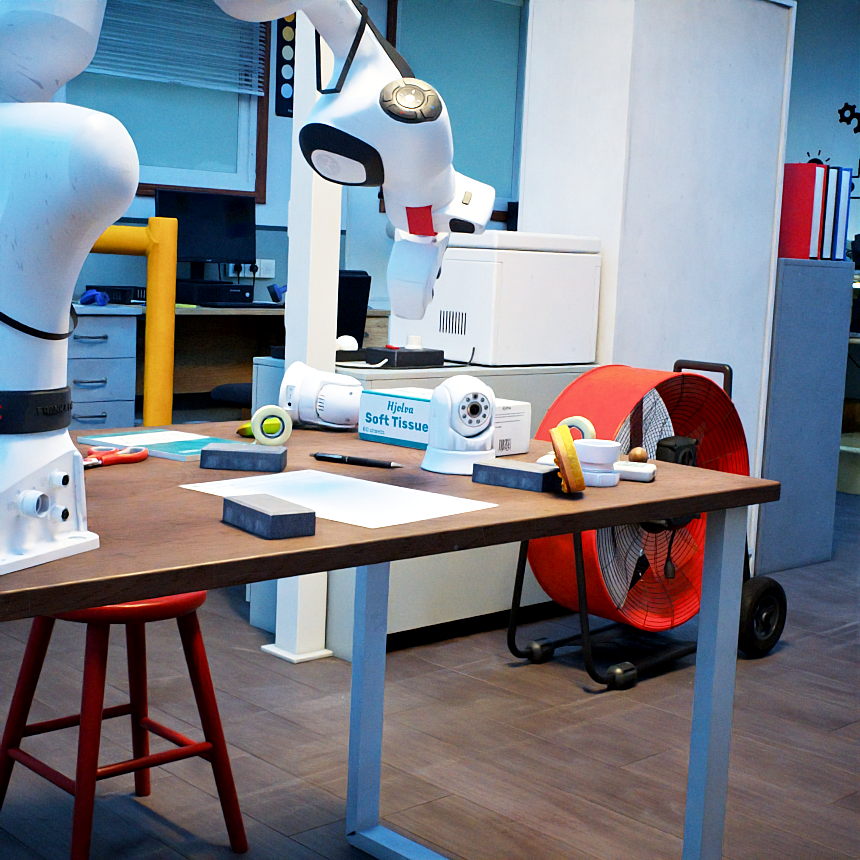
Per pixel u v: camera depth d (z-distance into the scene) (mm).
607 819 2577
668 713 3199
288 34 6668
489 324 3693
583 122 4035
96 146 1161
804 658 3704
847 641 3895
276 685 3268
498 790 2691
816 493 4852
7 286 1193
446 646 3658
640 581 3786
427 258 1699
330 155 1610
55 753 2774
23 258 1187
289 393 2128
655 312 4133
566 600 3496
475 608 3737
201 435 2017
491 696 3262
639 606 3413
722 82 4221
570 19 4051
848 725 3175
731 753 2956
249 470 1725
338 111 1601
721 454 3738
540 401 3815
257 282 6721
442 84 7466
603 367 3562
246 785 2657
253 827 2467
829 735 3100
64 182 1155
